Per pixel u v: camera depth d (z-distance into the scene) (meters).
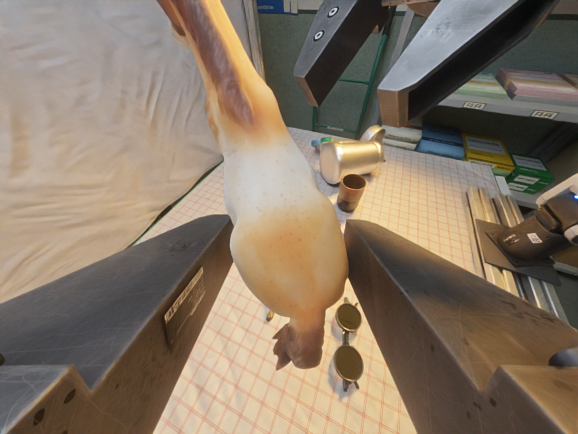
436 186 0.608
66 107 0.326
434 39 0.080
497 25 0.088
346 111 1.409
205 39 0.067
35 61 0.283
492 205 0.535
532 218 0.362
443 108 1.170
